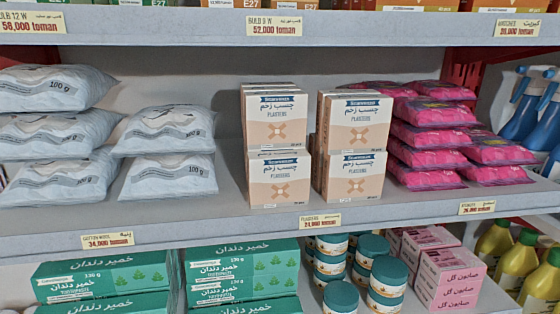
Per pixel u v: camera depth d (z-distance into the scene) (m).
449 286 0.597
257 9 0.349
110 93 0.683
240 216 0.445
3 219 0.433
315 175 0.517
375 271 0.588
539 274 0.709
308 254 0.719
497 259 0.841
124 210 0.457
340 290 0.604
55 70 0.415
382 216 0.487
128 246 0.425
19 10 0.314
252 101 0.438
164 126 0.451
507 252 0.783
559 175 0.636
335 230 0.473
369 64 0.755
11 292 0.824
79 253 0.416
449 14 0.386
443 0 0.395
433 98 0.547
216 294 0.568
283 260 0.565
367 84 0.653
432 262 0.603
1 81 0.393
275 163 0.441
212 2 0.353
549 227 0.627
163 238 0.437
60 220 0.433
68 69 0.426
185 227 0.436
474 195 0.511
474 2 0.404
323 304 0.607
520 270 0.763
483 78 0.819
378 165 0.471
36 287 0.501
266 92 0.456
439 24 0.389
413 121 0.484
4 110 0.378
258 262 0.558
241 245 0.570
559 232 0.609
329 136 0.439
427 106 0.489
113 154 0.413
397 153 0.537
